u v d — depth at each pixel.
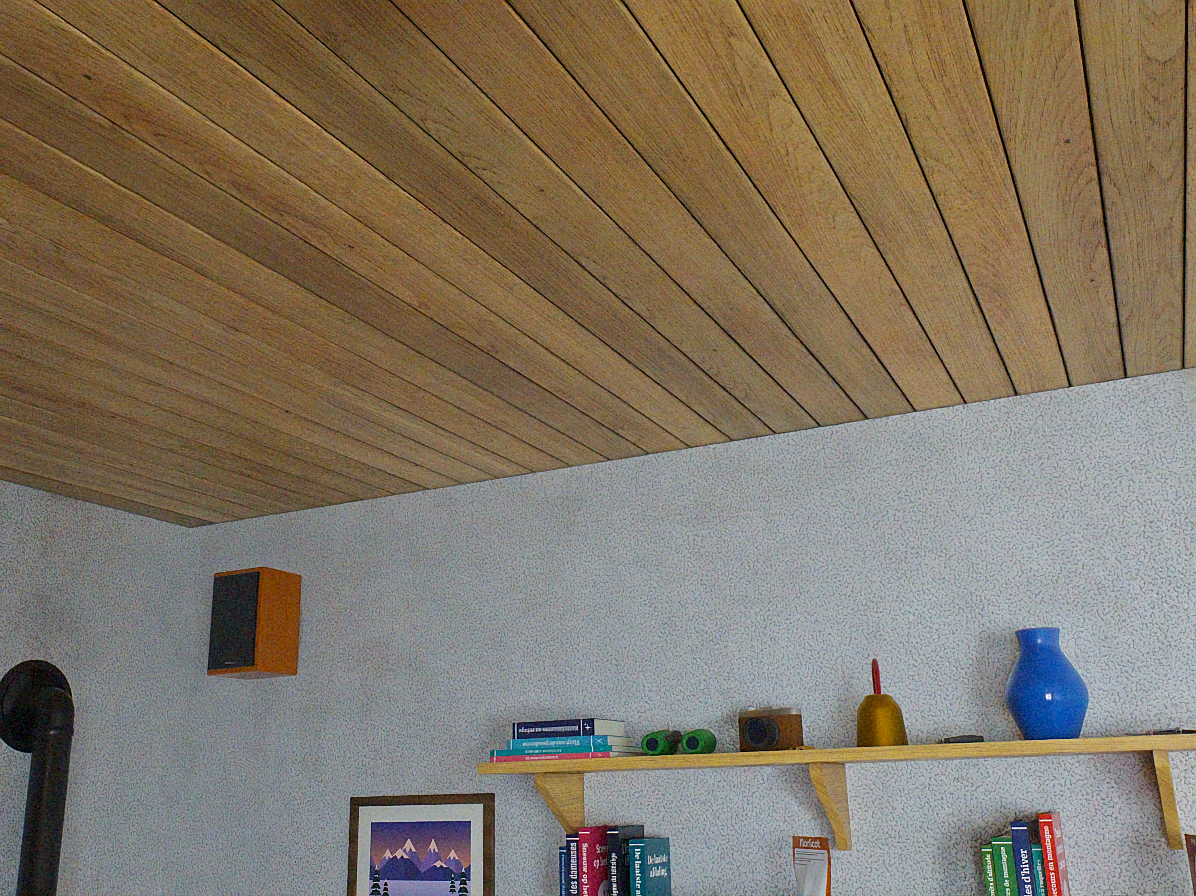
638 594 2.503
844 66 1.210
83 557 2.815
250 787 2.836
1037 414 2.224
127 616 2.909
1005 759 2.097
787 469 2.422
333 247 1.576
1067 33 1.166
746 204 1.489
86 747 2.741
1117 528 2.110
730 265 1.661
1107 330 1.936
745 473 2.462
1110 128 1.338
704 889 2.280
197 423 2.286
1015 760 2.089
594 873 2.253
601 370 2.058
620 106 1.270
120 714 2.845
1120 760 2.015
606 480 2.608
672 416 2.319
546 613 2.591
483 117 1.283
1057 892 1.865
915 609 2.234
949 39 1.170
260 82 1.215
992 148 1.373
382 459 2.560
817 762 2.066
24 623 2.641
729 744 2.331
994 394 2.239
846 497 2.351
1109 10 1.133
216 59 1.172
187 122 1.279
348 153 1.348
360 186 1.421
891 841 2.148
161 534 3.050
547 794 2.310
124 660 2.880
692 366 2.051
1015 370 2.112
